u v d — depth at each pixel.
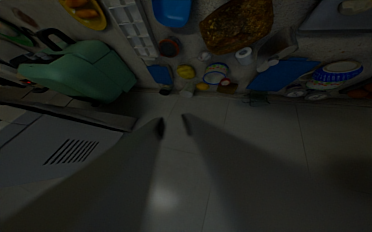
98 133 0.438
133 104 0.739
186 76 0.488
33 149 0.283
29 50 0.644
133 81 0.663
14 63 0.546
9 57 0.585
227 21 0.255
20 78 0.548
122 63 0.556
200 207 0.371
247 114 0.546
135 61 0.544
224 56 0.412
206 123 0.052
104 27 0.385
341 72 0.314
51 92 1.047
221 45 0.319
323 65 0.367
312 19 0.263
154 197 0.411
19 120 0.250
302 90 0.426
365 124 0.430
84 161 0.415
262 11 0.234
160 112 0.654
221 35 0.283
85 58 0.406
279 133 0.466
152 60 0.512
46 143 0.303
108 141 0.493
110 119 0.473
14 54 0.597
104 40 0.457
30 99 1.038
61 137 0.330
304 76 0.424
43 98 1.005
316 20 0.263
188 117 0.073
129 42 0.415
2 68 0.579
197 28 0.337
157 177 0.449
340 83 0.348
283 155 0.417
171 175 0.445
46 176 0.322
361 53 0.311
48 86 0.470
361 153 0.380
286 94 0.468
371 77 0.371
